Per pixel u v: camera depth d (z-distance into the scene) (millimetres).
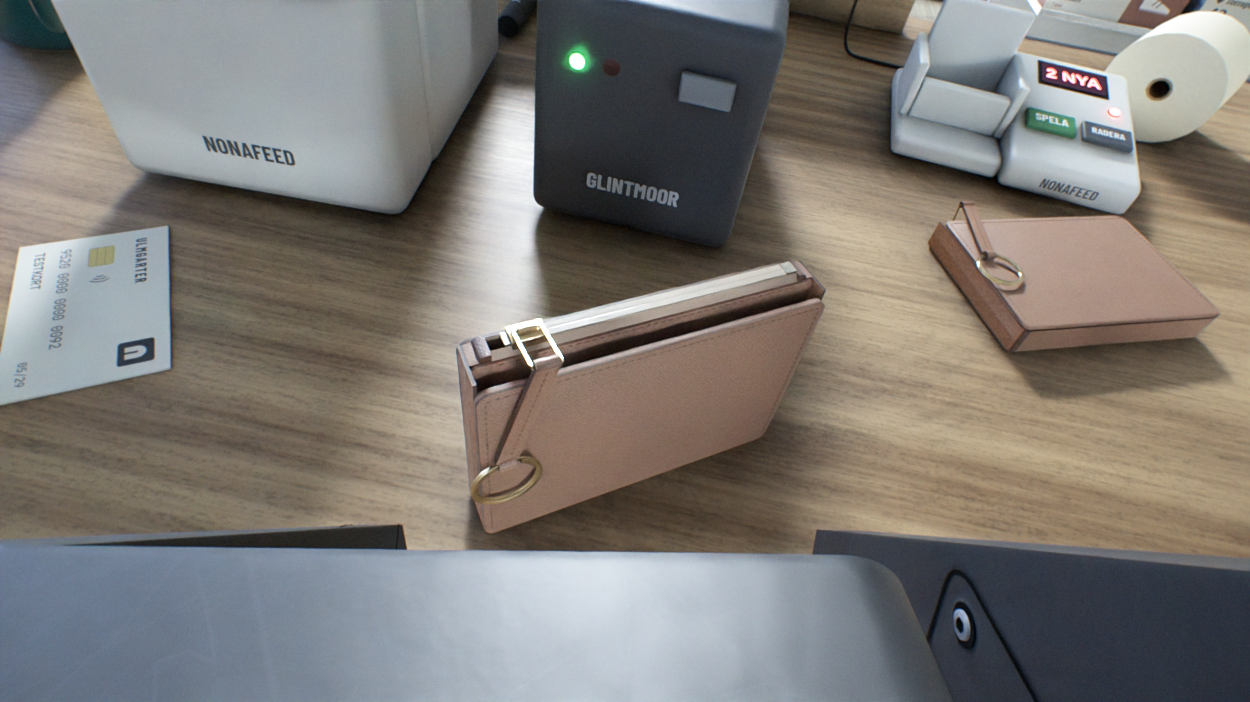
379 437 245
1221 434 297
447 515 228
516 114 402
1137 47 452
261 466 232
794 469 258
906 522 248
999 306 316
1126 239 358
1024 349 313
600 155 305
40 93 359
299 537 84
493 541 224
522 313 295
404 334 279
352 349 270
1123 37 1907
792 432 269
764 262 338
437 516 228
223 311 275
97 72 280
